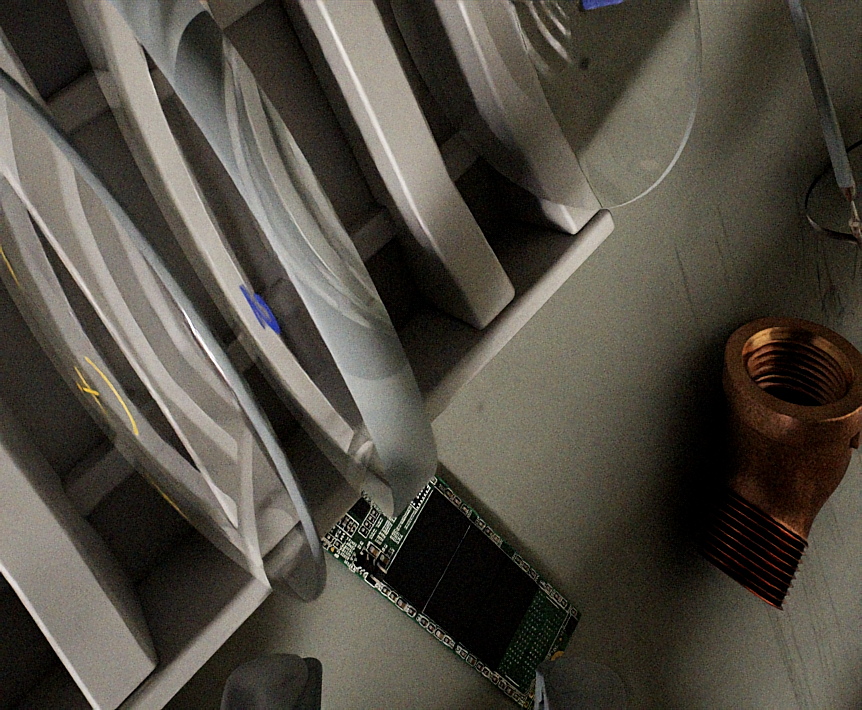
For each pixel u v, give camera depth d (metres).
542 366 0.190
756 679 0.247
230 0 0.134
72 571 0.115
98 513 0.134
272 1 0.143
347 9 0.132
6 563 0.112
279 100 0.145
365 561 0.166
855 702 0.280
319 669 0.123
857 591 0.275
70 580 0.115
